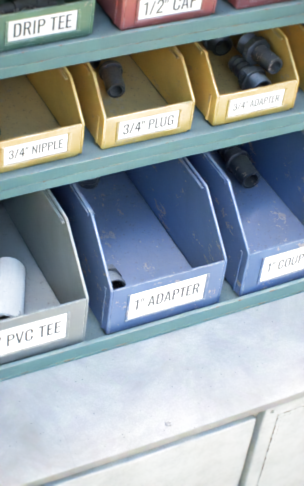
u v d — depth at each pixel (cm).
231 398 125.6
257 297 135.0
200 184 131.4
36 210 132.1
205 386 126.5
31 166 120.0
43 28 108.9
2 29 106.9
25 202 135.0
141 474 124.1
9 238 138.8
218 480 132.6
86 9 109.8
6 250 137.3
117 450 118.9
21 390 123.2
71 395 123.5
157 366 127.8
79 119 119.6
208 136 125.3
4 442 117.9
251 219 146.1
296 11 119.1
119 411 122.6
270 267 135.0
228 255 135.8
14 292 127.1
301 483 142.9
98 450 118.6
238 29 117.1
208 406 124.5
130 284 135.4
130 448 119.2
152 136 124.9
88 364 126.9
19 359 125.6
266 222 146.0
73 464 116.9
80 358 127.3
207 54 125.6
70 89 119.9
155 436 120.7
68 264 126.5
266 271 135.1
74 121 120.9
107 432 120.4
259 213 147.1
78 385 124.6
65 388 124.1
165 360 128.6
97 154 122.6
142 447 119.9
